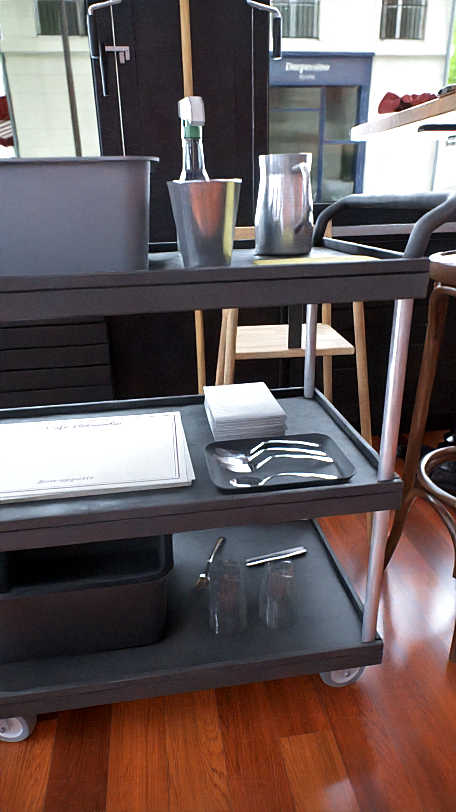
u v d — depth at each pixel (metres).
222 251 0.697
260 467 0.892
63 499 0.820
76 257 0.695
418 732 0.968
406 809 0.848
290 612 1.038
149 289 0.645
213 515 0.782
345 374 1.936
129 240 0.696
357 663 0.947
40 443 0.990
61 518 0.747
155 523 0.773
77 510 0.789
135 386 1.930
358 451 0.947
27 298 0.628
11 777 0.911
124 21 1.520
